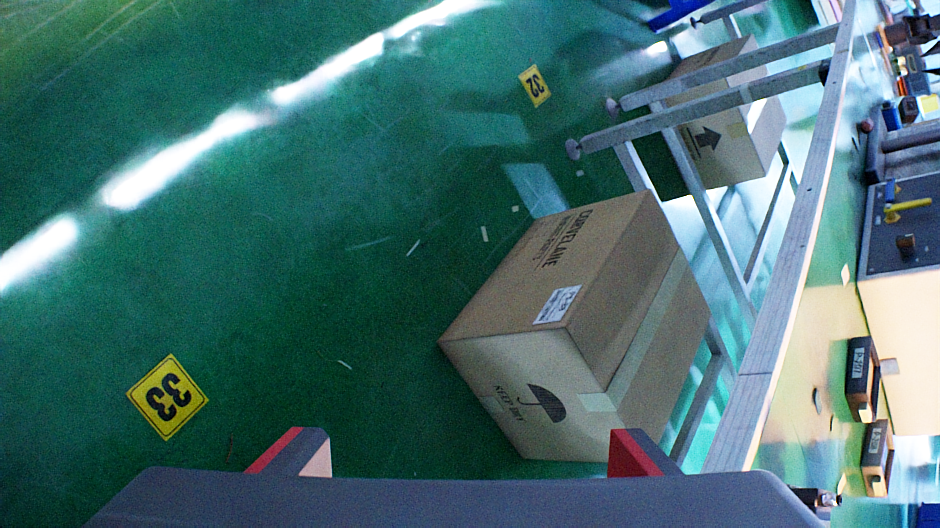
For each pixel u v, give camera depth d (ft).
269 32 3.622
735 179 6.921
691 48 8.250
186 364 3.010
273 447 0.420
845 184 2.642
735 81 6.500
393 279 4.060
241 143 3.408
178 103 3.153
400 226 4.166
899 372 2.598
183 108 3.172
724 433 1.529
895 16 6.588
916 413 2.675
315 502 0.252
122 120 2.915
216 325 3.162
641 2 7.367
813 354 1.906
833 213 2.372
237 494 0.253
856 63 3.608
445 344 4.194
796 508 0.243
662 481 0.274
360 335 3.813
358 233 3.914
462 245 4.550
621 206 4.470
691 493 0.262
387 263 4.044
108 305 2.763
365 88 4.112
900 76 5.711
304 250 3.618
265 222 3.458
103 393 2.680
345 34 4.047
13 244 2.462
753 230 8.784
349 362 3.726
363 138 4.045
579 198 5.690
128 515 0.226
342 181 3.881
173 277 3.027
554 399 3.976
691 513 0.245
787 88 4.322
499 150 4.998
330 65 3.928
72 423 2.549
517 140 5.180
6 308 2.406
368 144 4.068
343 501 0.254
